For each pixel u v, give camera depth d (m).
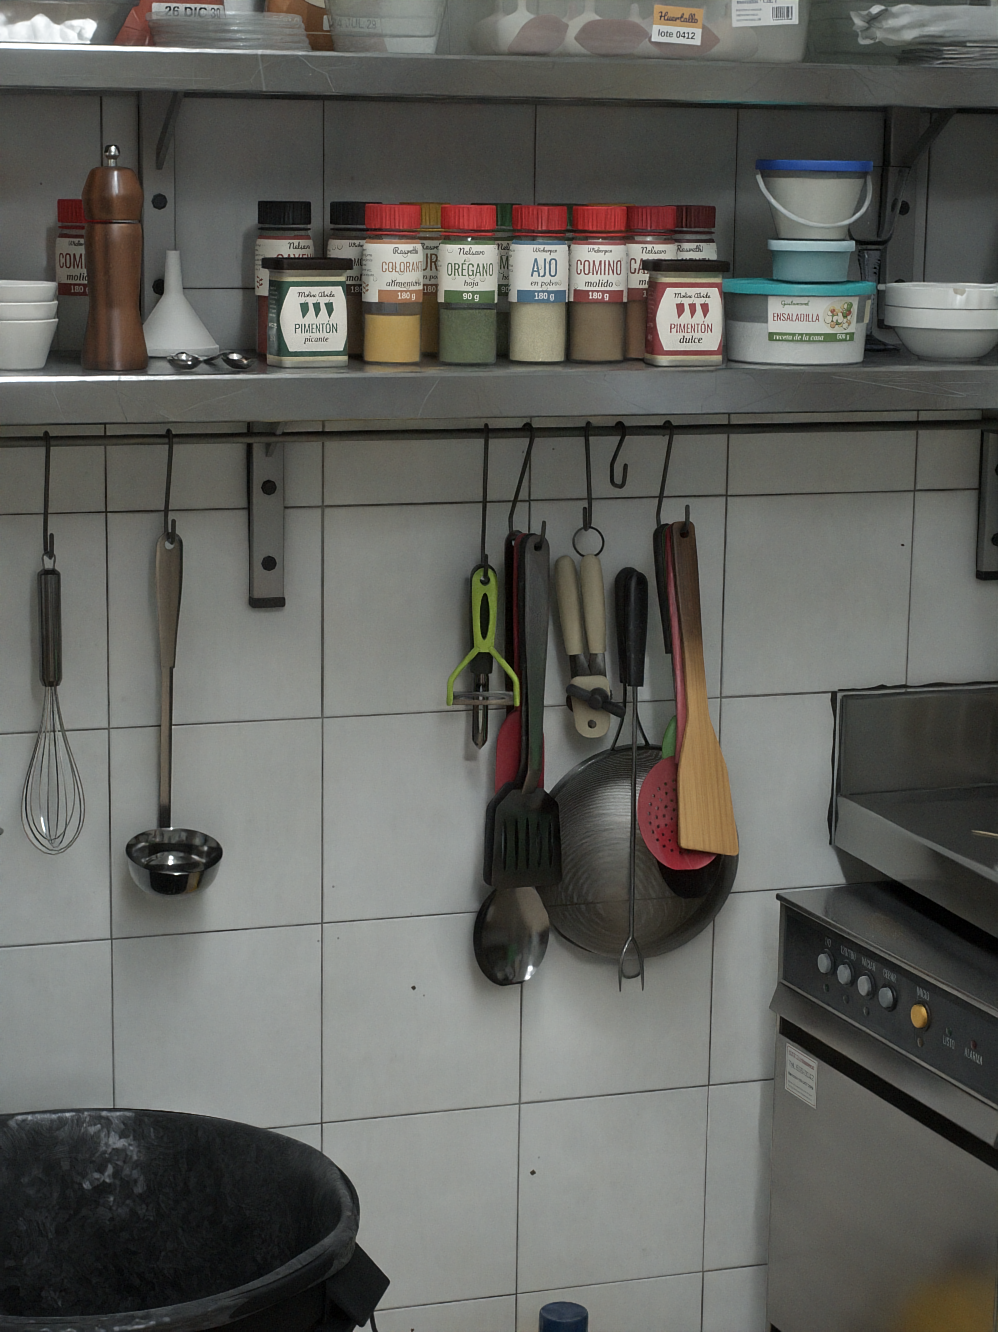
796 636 2.706
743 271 2.619
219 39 2.308
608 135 2.552
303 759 2.571
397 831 2.614
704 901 2.723
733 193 2.601
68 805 2.510
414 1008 2.653
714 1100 2.773
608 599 2.637
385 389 2.239
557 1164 2.731
